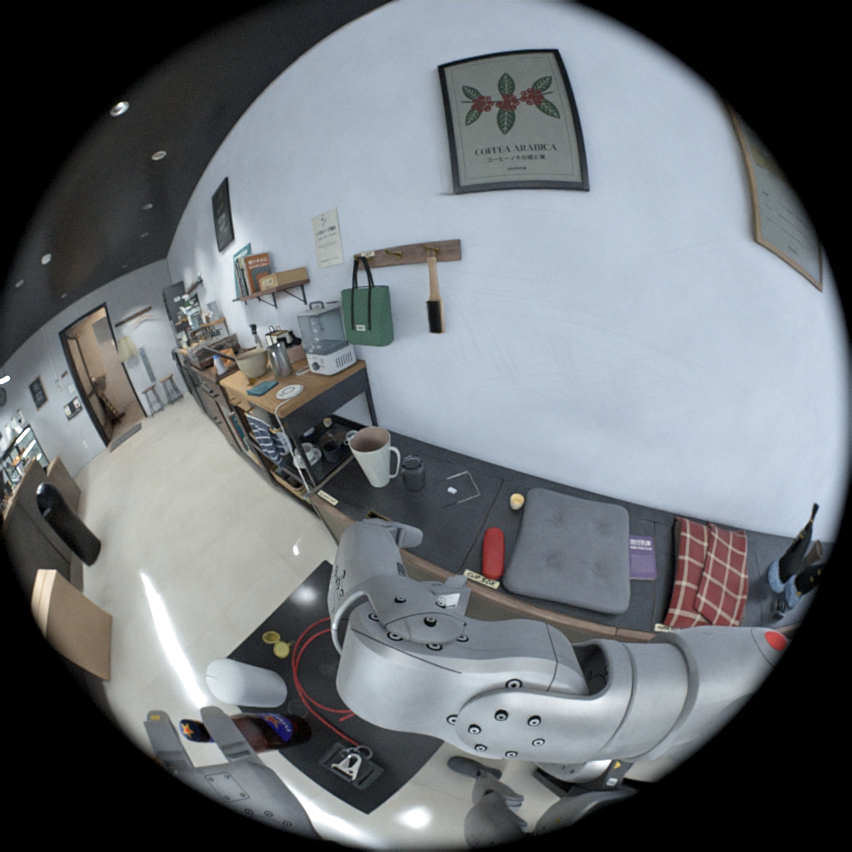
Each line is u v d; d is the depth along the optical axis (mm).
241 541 1148
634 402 549
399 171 551
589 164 319
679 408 468
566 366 624
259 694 156
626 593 409
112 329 1909
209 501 1391
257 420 832
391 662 57
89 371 2138
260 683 172
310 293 1012
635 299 435
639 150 221
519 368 707
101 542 830
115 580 645
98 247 738
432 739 156
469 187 486
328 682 233
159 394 2944
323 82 383
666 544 502
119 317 1973
